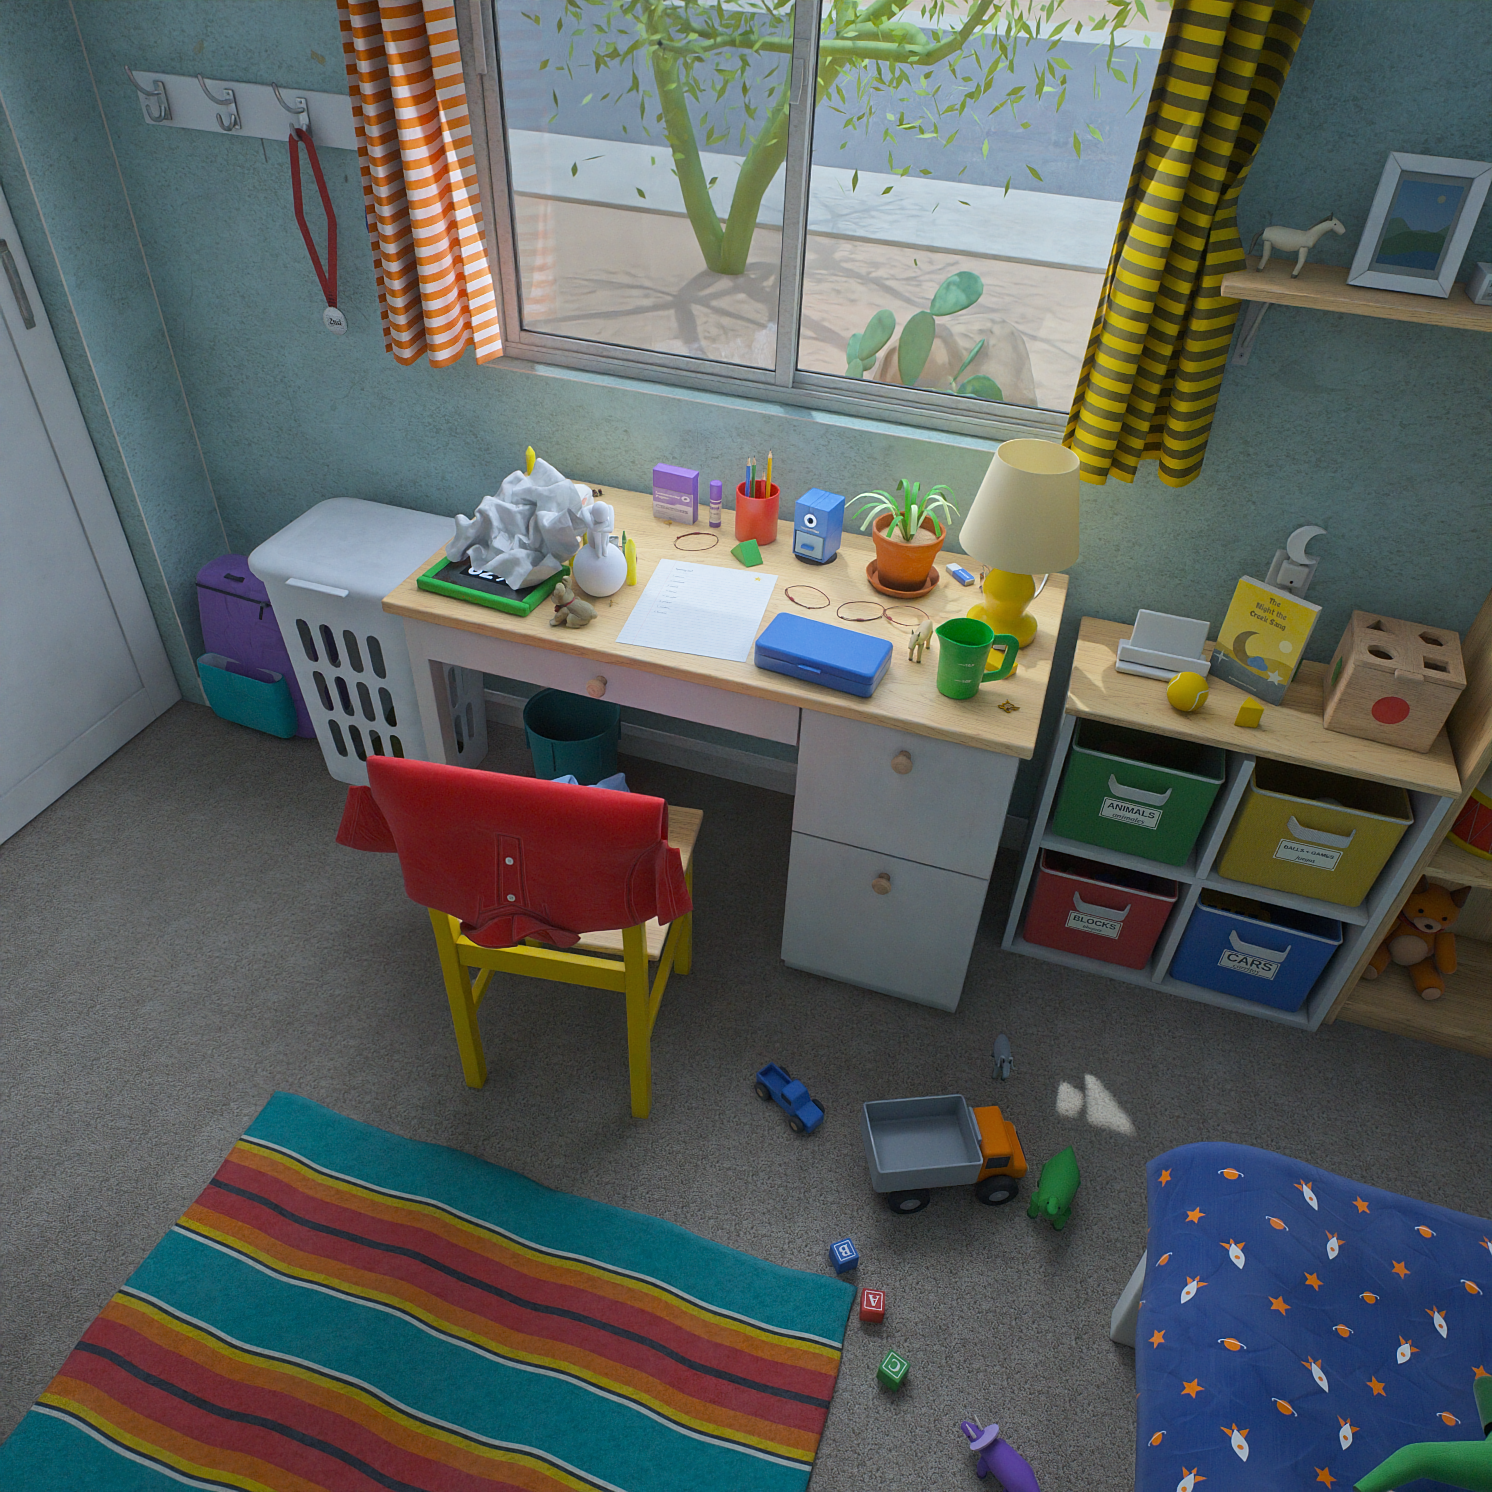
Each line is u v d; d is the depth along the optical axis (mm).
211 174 2118
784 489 2140
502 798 1452
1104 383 1704
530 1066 2001
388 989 2119
